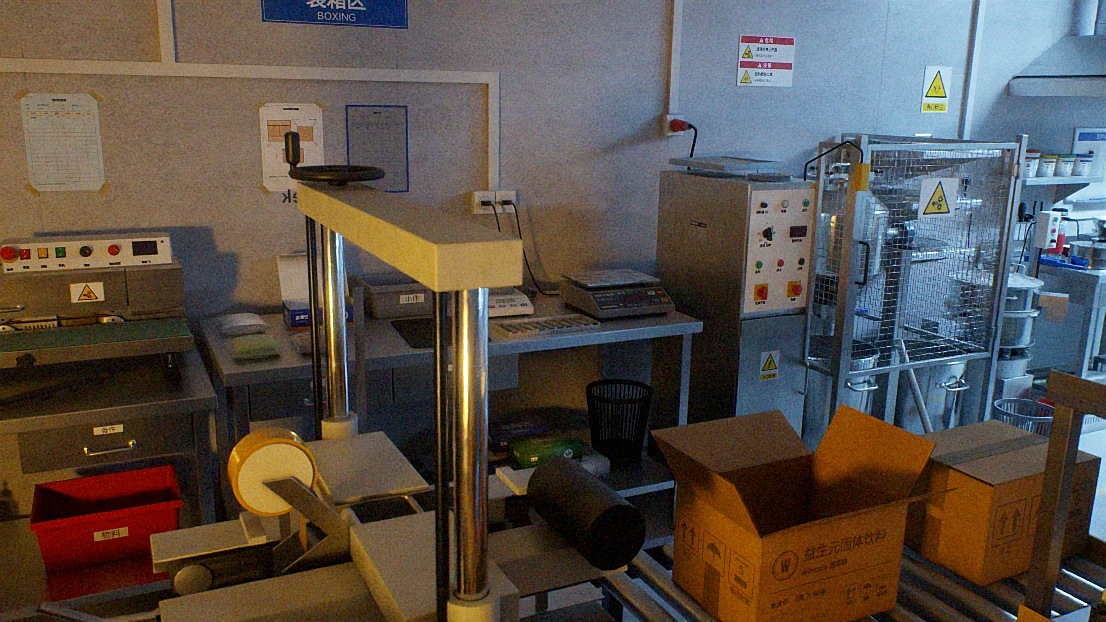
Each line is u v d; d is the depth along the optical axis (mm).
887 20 4192
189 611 1171
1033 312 4184
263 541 1252
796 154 4130
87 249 2671
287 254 3102
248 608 1180
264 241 3186
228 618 1157
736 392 3290
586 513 1267
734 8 3818
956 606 1809
